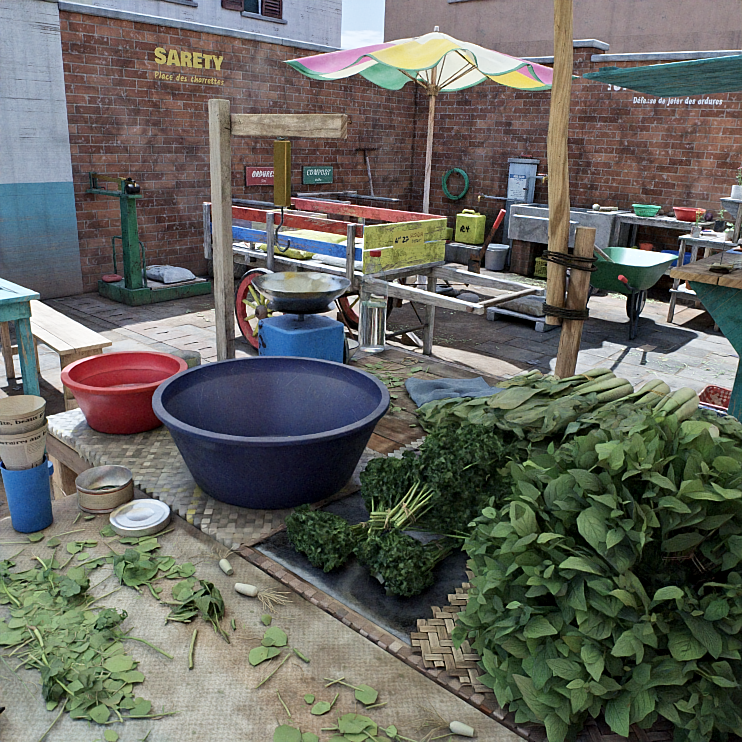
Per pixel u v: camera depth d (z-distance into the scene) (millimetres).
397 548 848
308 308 1574
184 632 788
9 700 678
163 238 6224
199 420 1224
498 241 8130
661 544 671
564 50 1548
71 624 786
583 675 599
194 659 748
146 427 1307
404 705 698
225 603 841
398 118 8291
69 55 5174
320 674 734
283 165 1444
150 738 644
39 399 962
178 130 6062
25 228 5252
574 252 1667
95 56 5329
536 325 5127
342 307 5100
